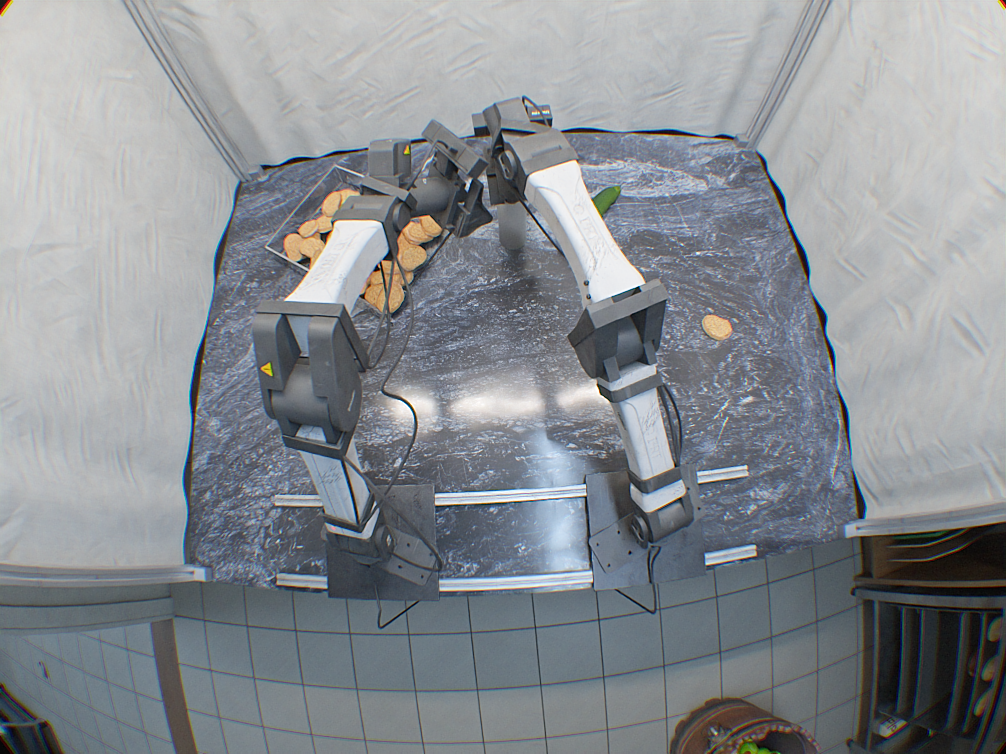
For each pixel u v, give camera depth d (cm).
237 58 71.5
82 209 50.4
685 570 70.3
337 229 50.8
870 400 72.4
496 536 75.9
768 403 81.3
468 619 135.7
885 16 43.9
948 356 50.9
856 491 141.4
